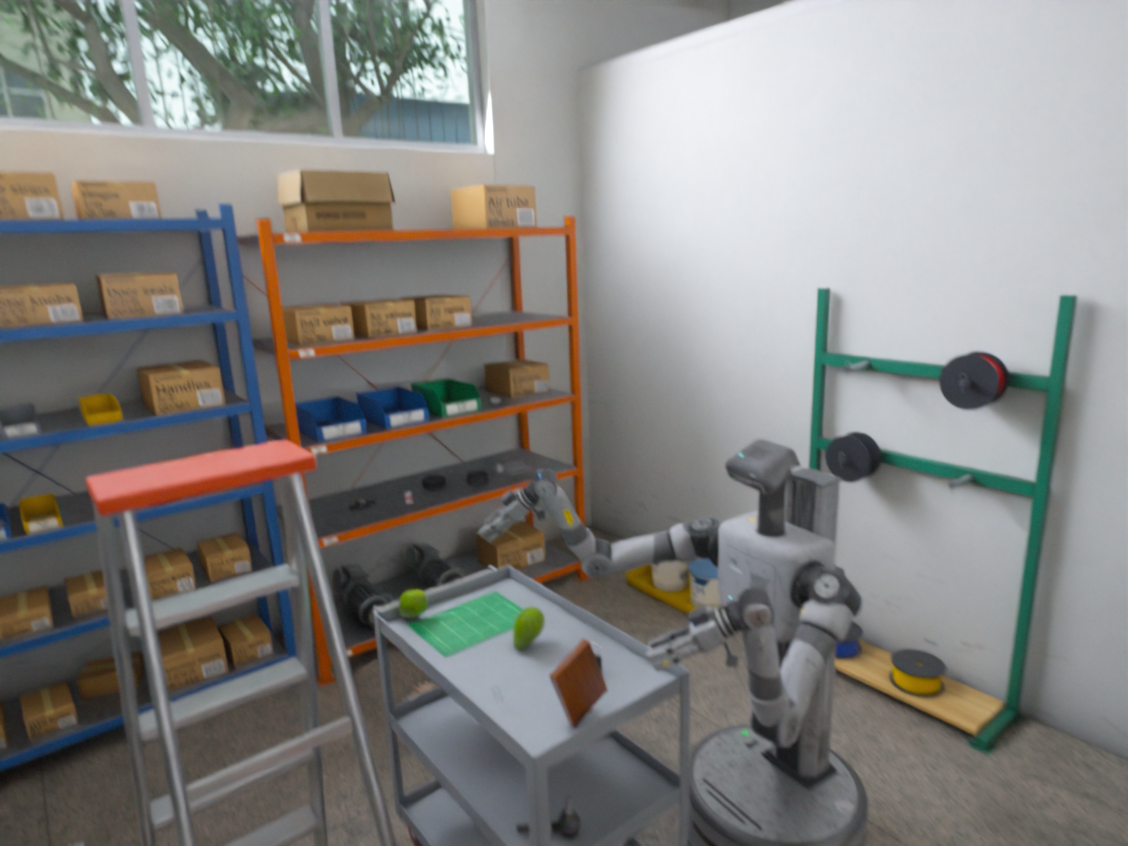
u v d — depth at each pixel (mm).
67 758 2722
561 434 4440
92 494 1216
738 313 3483
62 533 2518
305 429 3078
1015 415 2596
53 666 2965
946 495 2846
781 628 1840
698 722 2793
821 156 3000
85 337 2836
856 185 2904
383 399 3437
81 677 2846
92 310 2835
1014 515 2660
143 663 3021
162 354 3013
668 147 3638
